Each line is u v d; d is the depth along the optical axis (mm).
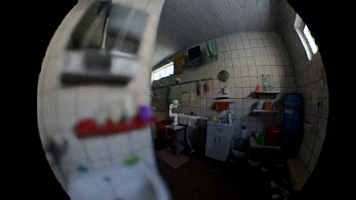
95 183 159
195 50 1533
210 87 1775
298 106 416
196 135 2041
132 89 479
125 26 278
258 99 1140
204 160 1479
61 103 126
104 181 212
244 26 931
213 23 1094
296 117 439
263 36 844
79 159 170
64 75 111
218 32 1325
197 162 1434
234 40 1296
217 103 1605
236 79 1398
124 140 432
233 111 1467
